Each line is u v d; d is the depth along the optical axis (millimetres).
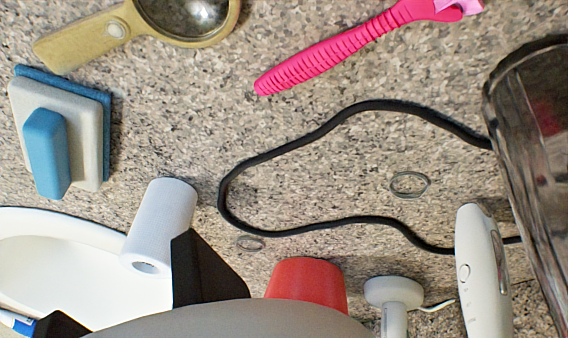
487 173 294
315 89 254
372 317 544
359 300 502
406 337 415
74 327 73
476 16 203
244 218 382
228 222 379
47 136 253
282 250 422
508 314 254
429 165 295
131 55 249
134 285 801
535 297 399
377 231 372
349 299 503
